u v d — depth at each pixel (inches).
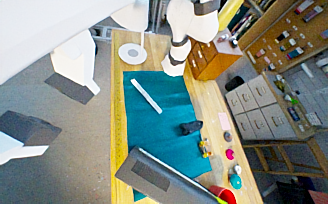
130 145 18.92
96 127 48.65
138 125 20.73
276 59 59.72
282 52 56.77
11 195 32.54
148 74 26.23
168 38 34.21
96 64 61.13
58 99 48.39
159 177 9.60
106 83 58.41
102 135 48.10
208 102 28.36
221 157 23.17
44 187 35.95
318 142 47.14
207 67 24.94
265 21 57.79
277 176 64.13
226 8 20.43
